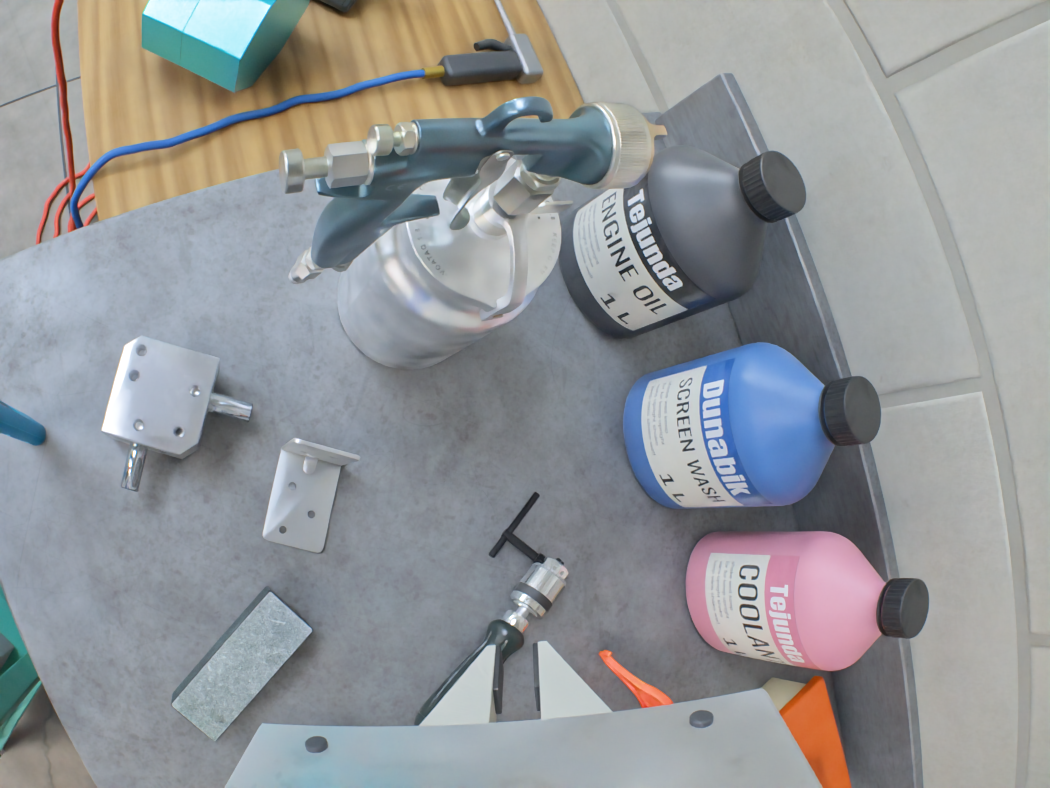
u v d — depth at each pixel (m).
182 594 0.379
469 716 0.200
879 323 0.485
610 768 0.139
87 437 0.364
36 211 1.083
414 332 0.368
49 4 1.089
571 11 0.649
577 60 0.674
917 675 0.533
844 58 0.419
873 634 0.403
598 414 0.524
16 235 1.060
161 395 0.350
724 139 0.530
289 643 0.381
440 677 0.445
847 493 0.540
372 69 0.584
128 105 0.479
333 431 0.436
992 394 0.411
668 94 0.588
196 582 0.384
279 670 0.399
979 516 0.444
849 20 0.400
